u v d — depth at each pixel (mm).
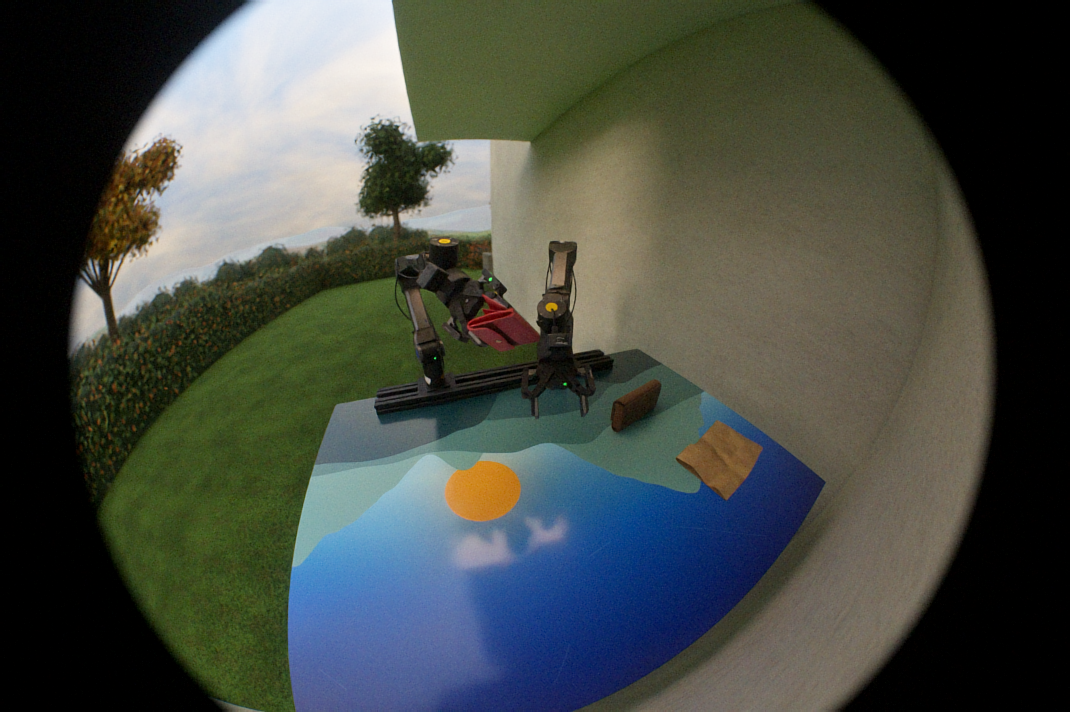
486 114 1974
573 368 537
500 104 1771
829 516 424
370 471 575
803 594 181
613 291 1998
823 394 649
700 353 1296
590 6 490
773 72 337
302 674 121
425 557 400
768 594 343
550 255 755
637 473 585
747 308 969
